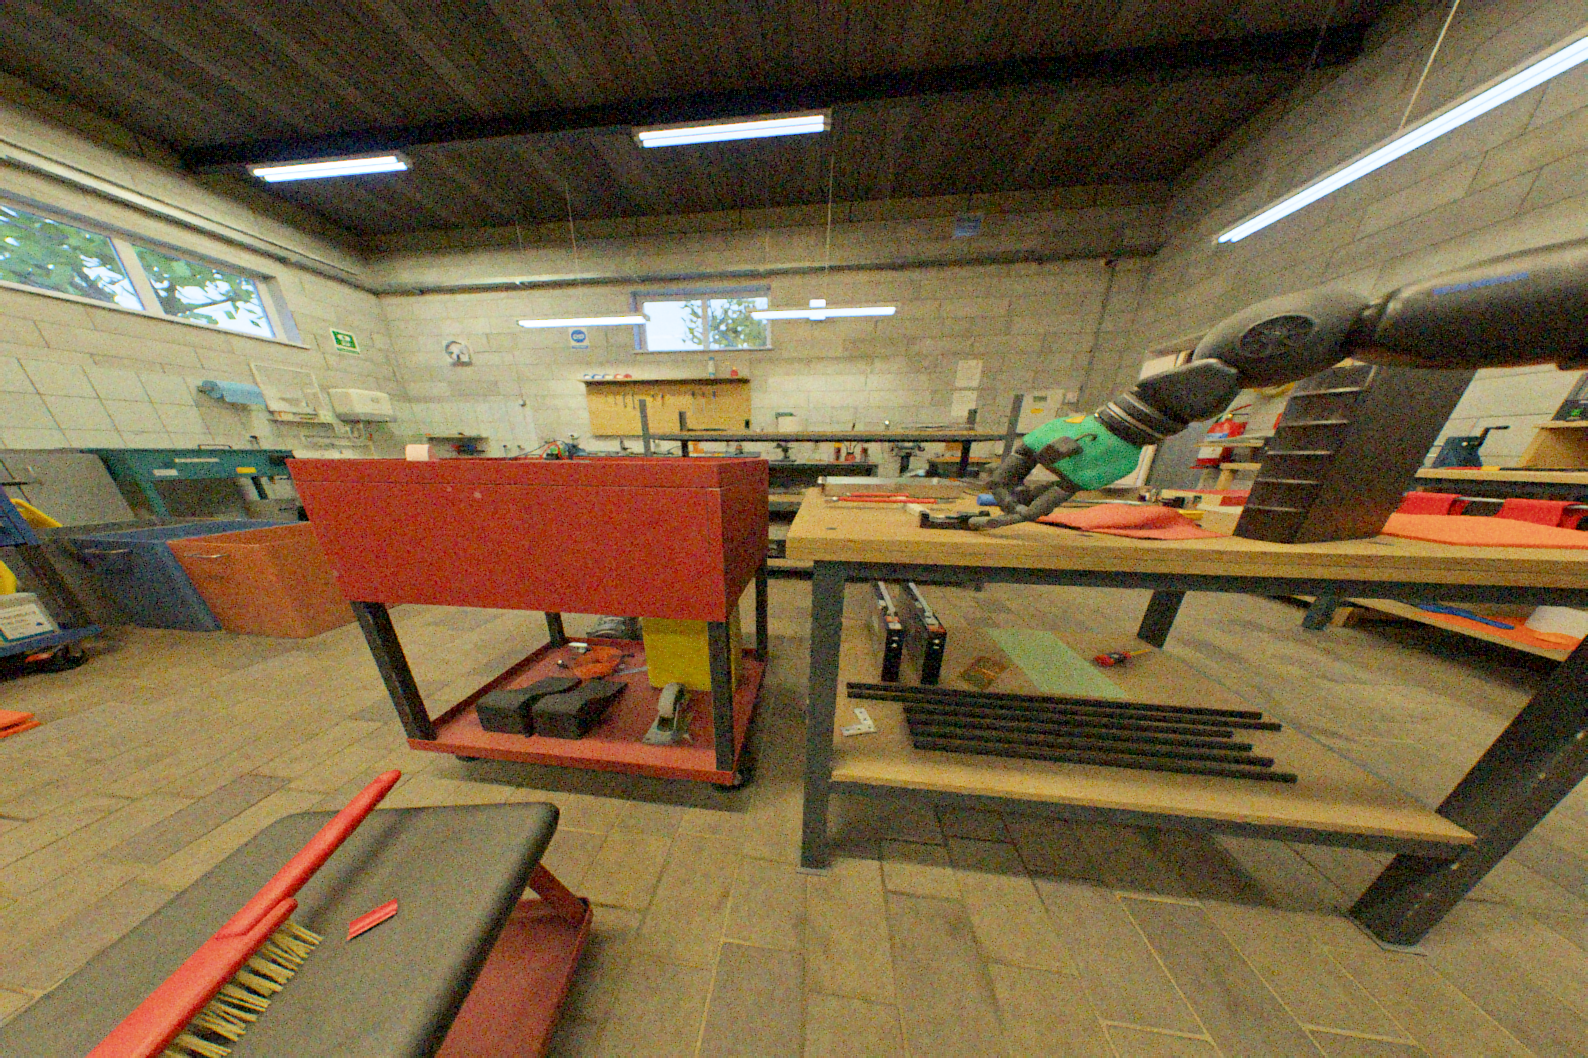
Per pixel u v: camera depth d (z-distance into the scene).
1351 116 1.943
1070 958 0.533
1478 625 1.206
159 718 0.997
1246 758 0.580
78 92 2.278
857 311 3.013
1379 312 0.206
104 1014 0.267
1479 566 0.344
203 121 2.474
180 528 1.612
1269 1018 0.476
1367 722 1.006
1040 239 3.178
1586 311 0.167
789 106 2.260
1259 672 1.235
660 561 0.554
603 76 2.164
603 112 2.373
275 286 3.279
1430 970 0.522
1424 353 0.201
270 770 0.837
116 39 1.982
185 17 1.880
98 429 2.487
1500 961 0.531
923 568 0.440
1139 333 3.212
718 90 2.244
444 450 4.483
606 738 0.801
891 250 3.324
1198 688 0.773
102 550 1.372
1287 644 1.419
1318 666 1.273
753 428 3.979
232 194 2.989
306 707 1.044
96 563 1.401
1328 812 0.506
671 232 3.471
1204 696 0.747
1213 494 0.677
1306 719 1.016
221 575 1.348
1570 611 1.119
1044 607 1.751
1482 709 1.060
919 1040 0.457
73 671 1.206
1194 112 2.371
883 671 0.781
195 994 0.245
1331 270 1.990
